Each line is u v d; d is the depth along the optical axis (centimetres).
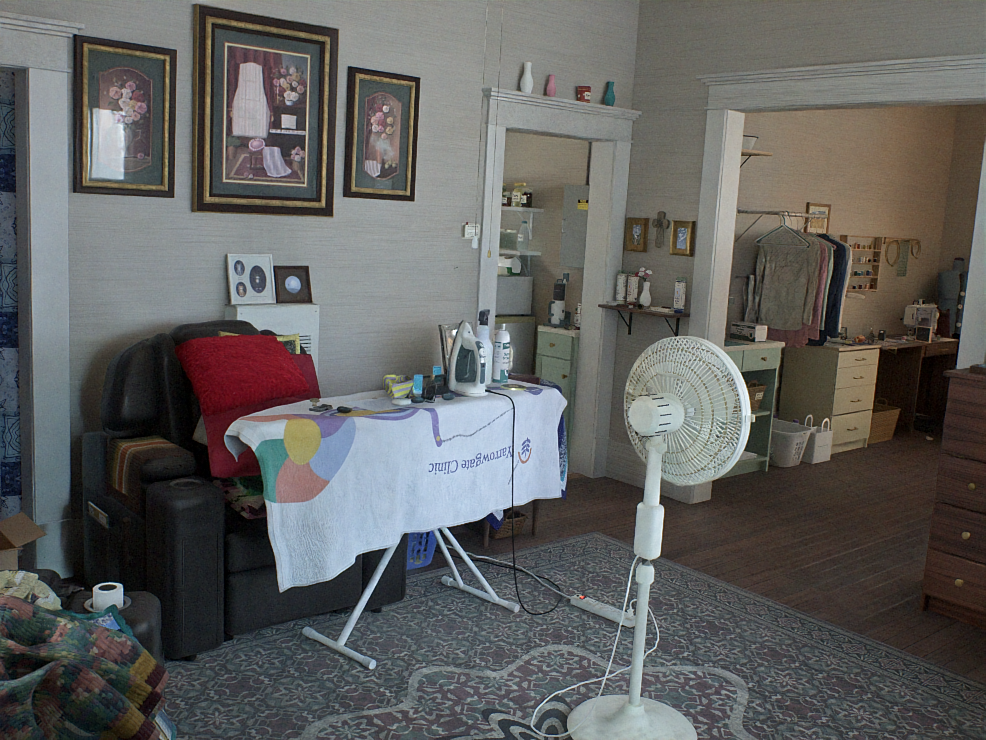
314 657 347.6
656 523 294.7
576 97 552.1
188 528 324.5
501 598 410.2
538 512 491.9
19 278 390.9
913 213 817.4
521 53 521.8
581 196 621.2
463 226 513.4
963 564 404.9
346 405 345.0
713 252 541.6
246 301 434.8
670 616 401.2
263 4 425.4
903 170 796.2
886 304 811.5
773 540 507.0
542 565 451.2
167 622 327.6
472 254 521.6
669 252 566.7
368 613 387.6
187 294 423.8
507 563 449.6
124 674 180.0
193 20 406.8
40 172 376.0
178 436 376.3
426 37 481.9
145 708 182.9
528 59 525.5
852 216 756.9
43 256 381.5
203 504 326.5
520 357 672.5
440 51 488.5
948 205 849.7
